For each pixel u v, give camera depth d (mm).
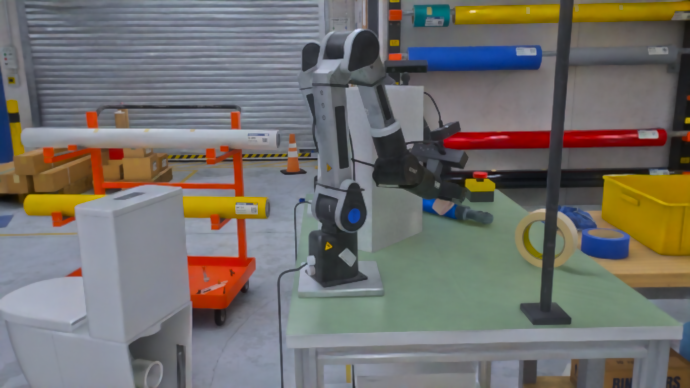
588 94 3591
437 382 1416
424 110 3587
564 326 887
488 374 1906
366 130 1180
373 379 1408
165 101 7524
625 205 1596
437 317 921
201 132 2971
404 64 1668
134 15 7277
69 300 2103
